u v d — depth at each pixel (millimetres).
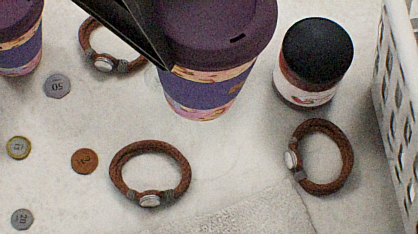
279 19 838
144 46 465
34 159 769
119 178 762
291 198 766
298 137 787
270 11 486
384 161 791
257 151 786
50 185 761
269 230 754
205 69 475
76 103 792
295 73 734
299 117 801
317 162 786
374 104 800
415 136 645
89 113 789
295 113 803
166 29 472
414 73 601
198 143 785
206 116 568
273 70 798
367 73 823
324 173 783
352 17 845
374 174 785
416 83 598
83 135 780
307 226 758
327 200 773
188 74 495
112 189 763
